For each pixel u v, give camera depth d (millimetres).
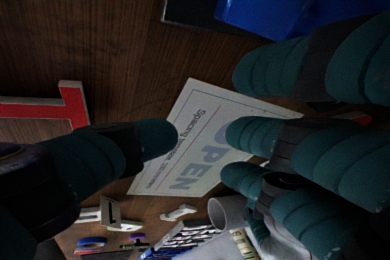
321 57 60
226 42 183
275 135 87
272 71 75
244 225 467
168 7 149
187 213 610
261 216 189
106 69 189
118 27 160
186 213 608
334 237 68
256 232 228
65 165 65
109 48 173
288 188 93
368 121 300
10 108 193
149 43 174
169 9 150
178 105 238
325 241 70
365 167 53
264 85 82
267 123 92
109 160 81
